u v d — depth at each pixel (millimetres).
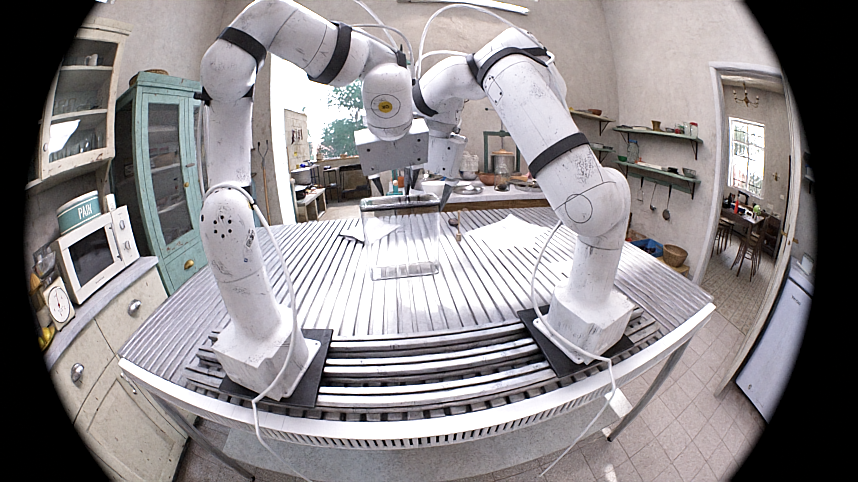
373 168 472
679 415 547
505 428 290
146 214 724
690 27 664
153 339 343
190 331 413
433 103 462
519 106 255
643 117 1762
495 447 649
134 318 509
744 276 1223
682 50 914
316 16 233
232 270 254
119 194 687
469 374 370
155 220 794
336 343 408
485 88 296
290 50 241
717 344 779
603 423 609
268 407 286
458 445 678
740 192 2013
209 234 229
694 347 898
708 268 1693
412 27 1703
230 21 1367
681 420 511
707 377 622
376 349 408
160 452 309
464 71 392
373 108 347
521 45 312
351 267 755
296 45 237
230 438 569
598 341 286
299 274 732
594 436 712
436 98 447
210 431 696
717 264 1698
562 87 314
